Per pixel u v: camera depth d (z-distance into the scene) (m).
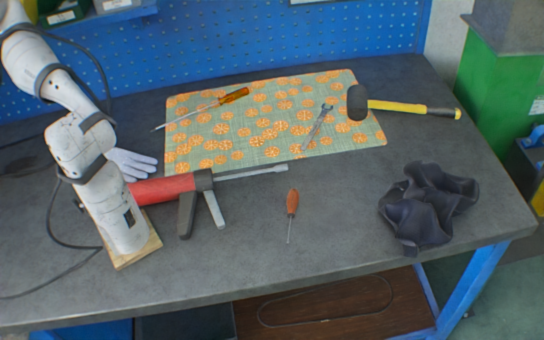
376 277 1.591
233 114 1.151
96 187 0.695
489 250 1.024
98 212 0.745
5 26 0.709
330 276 0.862
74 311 0.789
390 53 1.333
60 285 0.826
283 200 0.962
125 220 0.790
